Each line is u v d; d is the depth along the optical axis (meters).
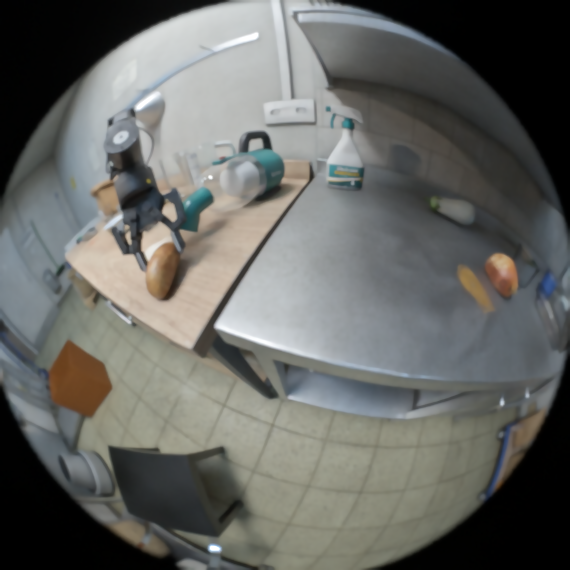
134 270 0.300
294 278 0.220
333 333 0.169
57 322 1.282
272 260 0.245
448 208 0.312
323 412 0.815
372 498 0.406
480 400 0.207
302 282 0.215
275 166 0.386
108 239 0.464
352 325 0.173
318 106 0.353
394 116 0.287
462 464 0.300
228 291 0.248
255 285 0.217
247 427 0.783
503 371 0.088
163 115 0.431
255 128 0.472
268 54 0.207
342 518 0.345
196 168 0.396
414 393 0.651
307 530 0.310
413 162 0.377
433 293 0.187
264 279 0.223
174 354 1.078
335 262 0.234
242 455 0.674
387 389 0.682
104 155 0.611
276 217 0.368
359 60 0.111
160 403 0.844
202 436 0.735
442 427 0.575
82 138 0.418
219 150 0.570
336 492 0.486
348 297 0.196
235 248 0.304
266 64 0.246
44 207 0.764
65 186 0.978
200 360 0.898
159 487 0.271
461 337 0.141
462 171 0.290
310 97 0.336
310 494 0.498
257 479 0.577
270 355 0.187
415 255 0.238
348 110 0.262
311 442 0.711
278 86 0.321
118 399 0.808
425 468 0.430
